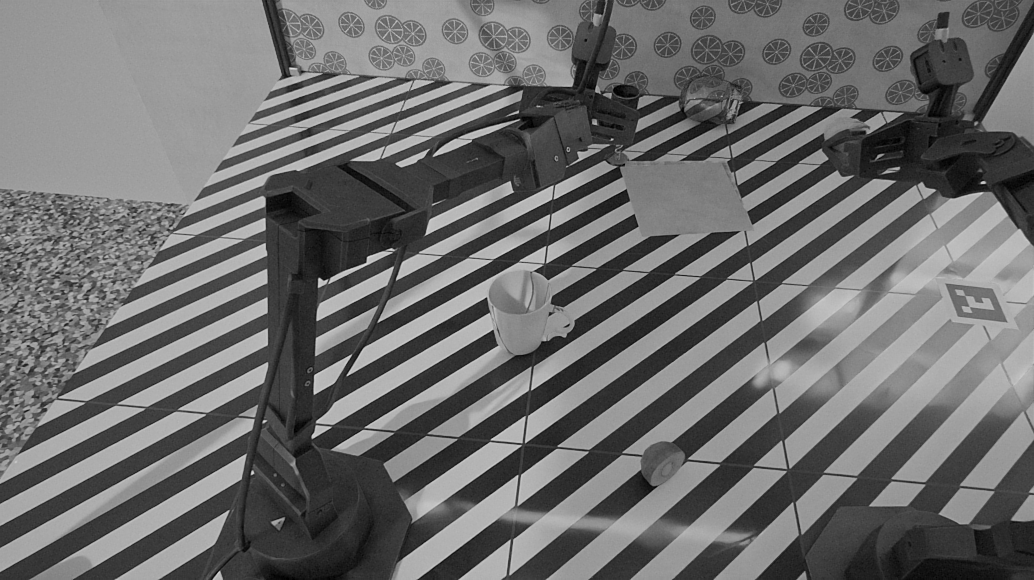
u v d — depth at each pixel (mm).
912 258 1116
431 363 950
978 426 894
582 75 815
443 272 1074
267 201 516
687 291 1055
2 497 802
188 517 789
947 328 1012
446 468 839
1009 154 611
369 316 1008
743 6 1298
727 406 909
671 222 1164
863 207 1205
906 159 725
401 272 1072
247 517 705
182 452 847
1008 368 962
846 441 875
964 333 1005
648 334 993
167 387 914
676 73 1410
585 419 891
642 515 801
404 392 915
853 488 830
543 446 862
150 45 1662
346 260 513
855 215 1189
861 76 1375
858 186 1247
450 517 795
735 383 935
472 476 832
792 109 1425
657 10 1319
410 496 812
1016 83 1498
